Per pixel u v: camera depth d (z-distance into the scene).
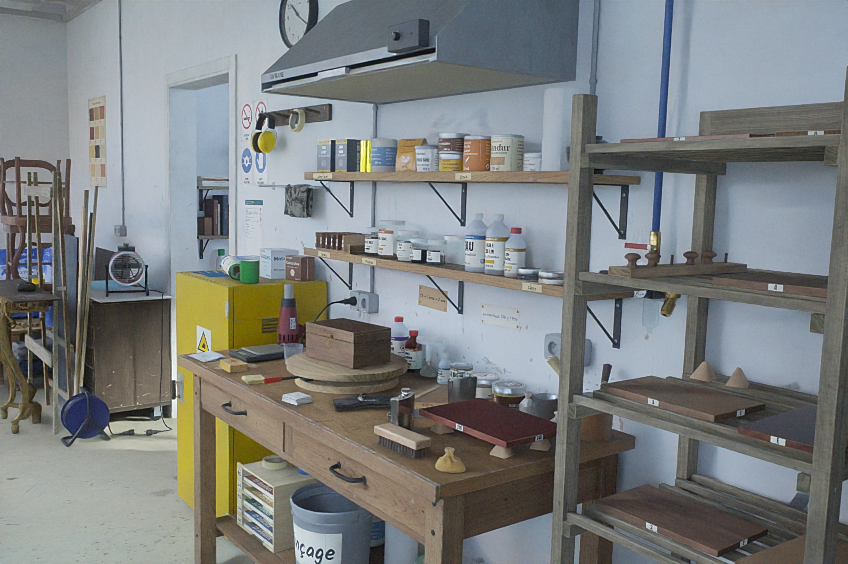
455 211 2.748
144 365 4.965
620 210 2.171
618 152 1.575
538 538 2.498
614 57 2.168
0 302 4.555
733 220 1.907
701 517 1.676
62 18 6.806
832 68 1.704
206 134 5.456
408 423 2.112
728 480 1.952
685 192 2.010
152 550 3.293
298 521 2.638
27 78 6.738
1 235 6.752
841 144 1.207
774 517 1.741
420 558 2.663
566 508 1.720
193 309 3.489
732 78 1.891
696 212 1.913
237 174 4.181
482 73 2.215
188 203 5.060
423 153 2.642
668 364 2.076
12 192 6.766
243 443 3.288
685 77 1.994
